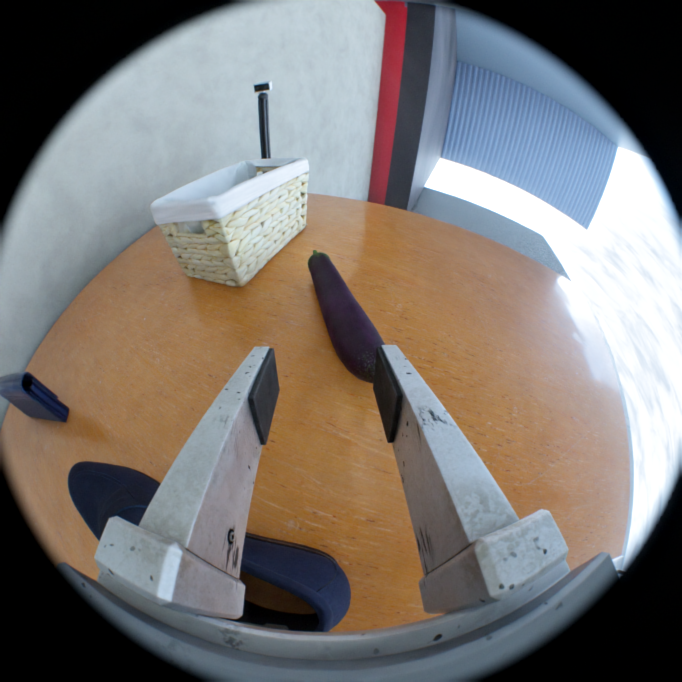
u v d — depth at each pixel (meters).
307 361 0.253
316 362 0.253
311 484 0.179
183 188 0.260
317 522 0.159
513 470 0.182
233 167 0.332
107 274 0.363
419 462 0.051
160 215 0.230
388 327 0.287
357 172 1.843
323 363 0.252
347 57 0.744
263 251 0.329
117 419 0.187
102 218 0.340
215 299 0.306
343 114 1.149
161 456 0.175
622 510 0.104
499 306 0.330
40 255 0.191
